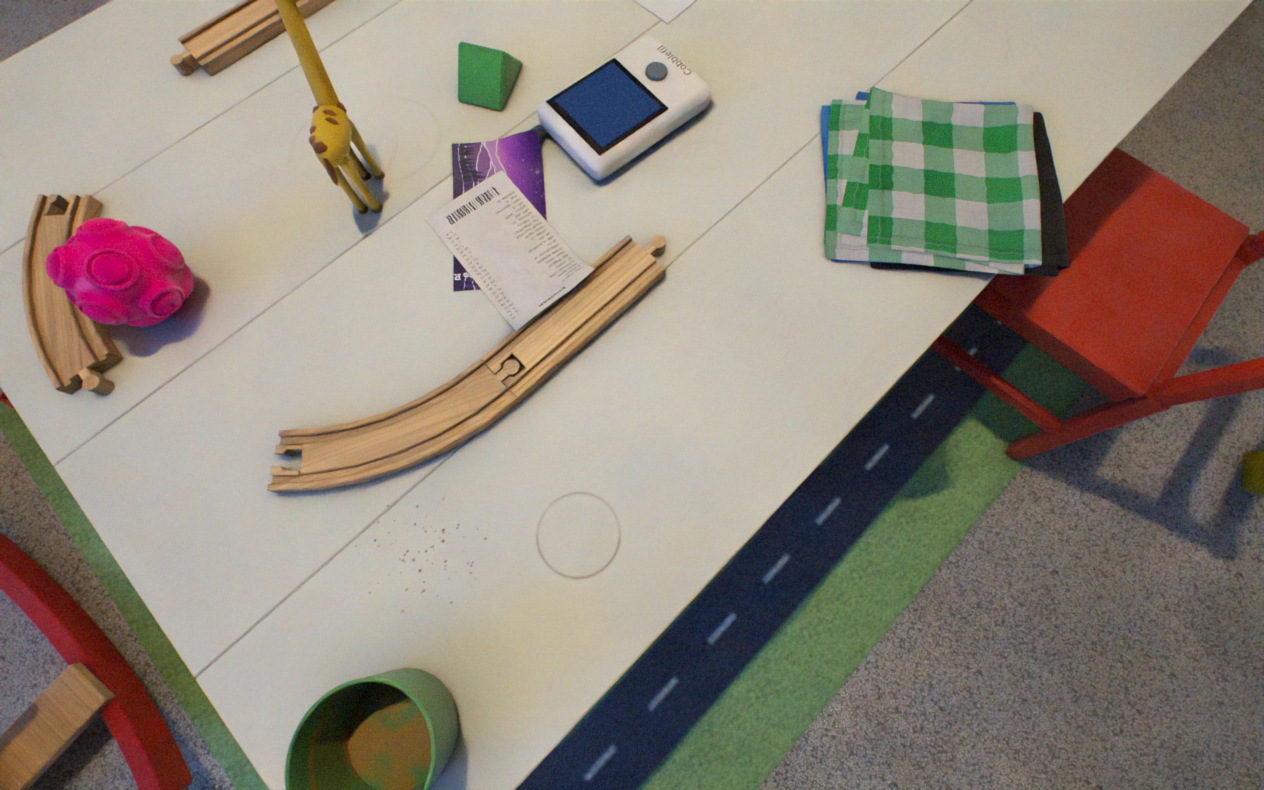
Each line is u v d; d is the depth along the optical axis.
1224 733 0.775
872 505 0.861
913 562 0.836
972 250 0.410
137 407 0.382
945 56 0.483
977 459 0.884
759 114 0.462
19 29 1.144
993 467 0.881
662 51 0.450
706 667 0.790
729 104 0.465
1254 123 1.096
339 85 0.468
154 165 0.442
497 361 0.382
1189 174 1.058
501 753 0.321
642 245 0.424
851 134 0.447
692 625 0.807
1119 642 0.809
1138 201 0.698
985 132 0.441
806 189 0.440
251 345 0.396
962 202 0.422
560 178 0.441
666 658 0.793
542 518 0.362
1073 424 0.738
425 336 0.400
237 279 0.412
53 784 0.745
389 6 0.495
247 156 0.445
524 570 0.352
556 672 0.334
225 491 0.365
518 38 0.485
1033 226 0.407
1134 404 0.644
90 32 0.483
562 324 0.390
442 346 0.397
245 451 0.373
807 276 0.417
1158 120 1.097
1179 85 1.124
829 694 0.784
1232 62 1.143
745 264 0.419
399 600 0.346
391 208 0.432
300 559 0.353
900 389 0.918
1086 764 0.762
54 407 0.382
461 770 0.319
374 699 0.326
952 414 0.906
